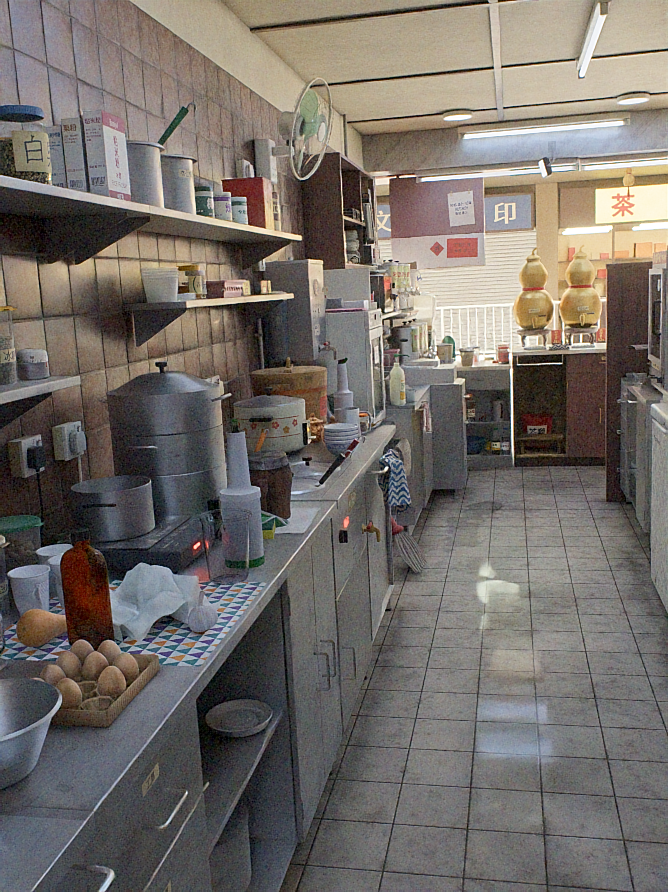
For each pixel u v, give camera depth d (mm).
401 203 7278
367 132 6806
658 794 2493
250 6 3661
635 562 4485
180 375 2349
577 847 2282
